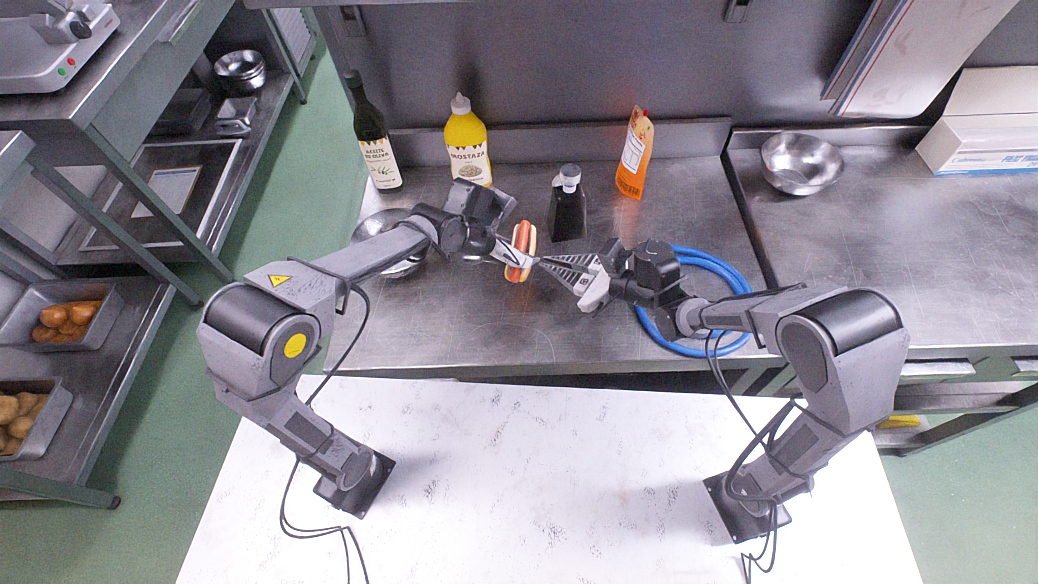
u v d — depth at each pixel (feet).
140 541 4.962
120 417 5.723
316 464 2.030
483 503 2.356
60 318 5.465
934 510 4.933
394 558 2.232
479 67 3.229
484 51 3.136
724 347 2.820
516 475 2.427
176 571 4.800
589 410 2.607
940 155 3.491
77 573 4.813
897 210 3.363
